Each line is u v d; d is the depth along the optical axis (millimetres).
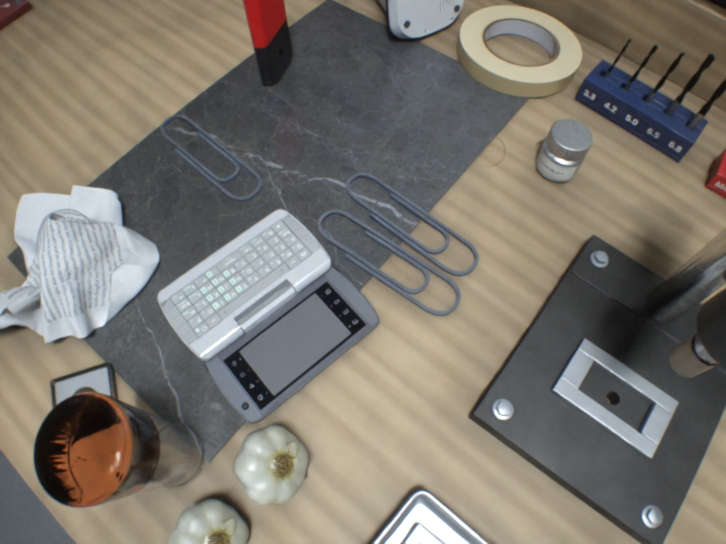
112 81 496
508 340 374
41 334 356
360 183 432
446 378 361
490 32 514
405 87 485
